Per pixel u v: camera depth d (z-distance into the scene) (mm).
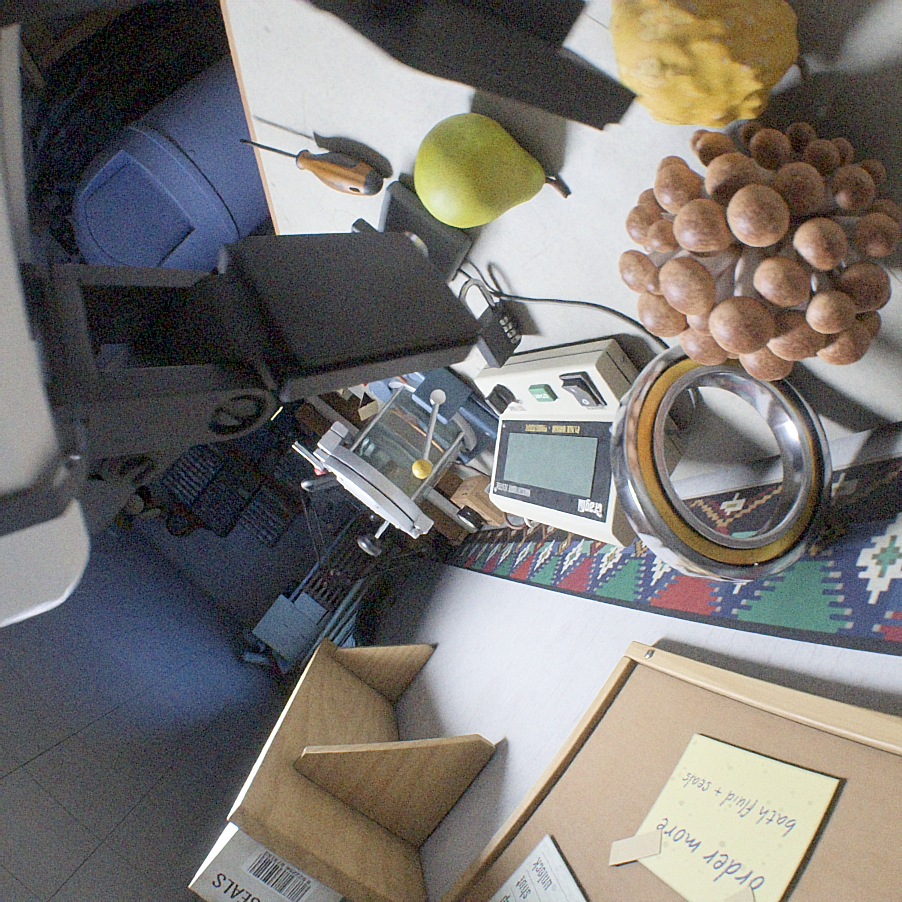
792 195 142
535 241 358
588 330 406
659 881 184
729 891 149
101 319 67
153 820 1166
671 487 263
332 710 631
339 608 2928
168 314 72
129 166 1046
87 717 1359
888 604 192
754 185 143
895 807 119
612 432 292
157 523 3602
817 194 139
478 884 288
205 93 1047
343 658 896
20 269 54
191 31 1462
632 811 237
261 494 3603
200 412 66
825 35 134
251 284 75
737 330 167
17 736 1026
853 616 209
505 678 559
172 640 2435
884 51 123
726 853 166
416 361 84
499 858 296
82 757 1174
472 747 440
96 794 1085
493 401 505
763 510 345
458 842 369
